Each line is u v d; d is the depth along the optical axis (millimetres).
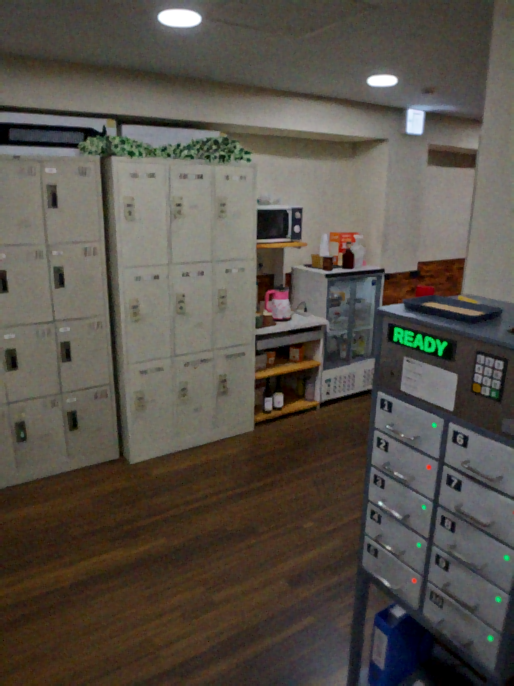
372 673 1564
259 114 3215
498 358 1013
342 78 2887
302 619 2020
